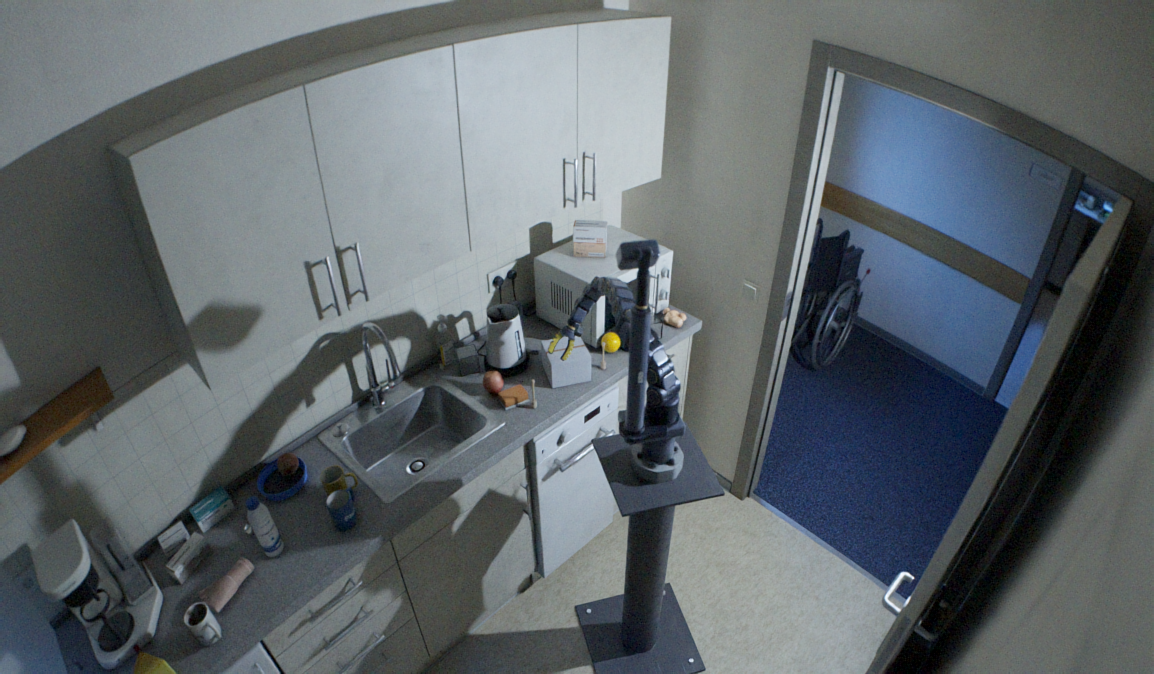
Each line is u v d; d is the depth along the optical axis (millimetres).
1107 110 1194
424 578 2208
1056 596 735
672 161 2381
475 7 1625
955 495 3376
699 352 2916
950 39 1394
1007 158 2962
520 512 2453
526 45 1537
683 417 3245
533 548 2662
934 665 2103
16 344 1163
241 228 1274
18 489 1342
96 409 1306
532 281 2572
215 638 1622
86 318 1301
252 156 1188
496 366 2326
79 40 866
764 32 1777
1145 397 730
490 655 2695
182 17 1034
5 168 903
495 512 2330
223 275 1305
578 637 2762
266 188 1263
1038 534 1263
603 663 2675
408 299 2152
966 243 3480
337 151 1346
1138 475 587
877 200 3745
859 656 2737
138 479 1672
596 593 2901
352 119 1320
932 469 3496
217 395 1763
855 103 3420
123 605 1637
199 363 1386
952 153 3191
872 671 1669
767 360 2650
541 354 2440
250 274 1361
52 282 1169
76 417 1268
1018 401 996
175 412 1672
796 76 1814
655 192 2537
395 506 1945
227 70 1222
